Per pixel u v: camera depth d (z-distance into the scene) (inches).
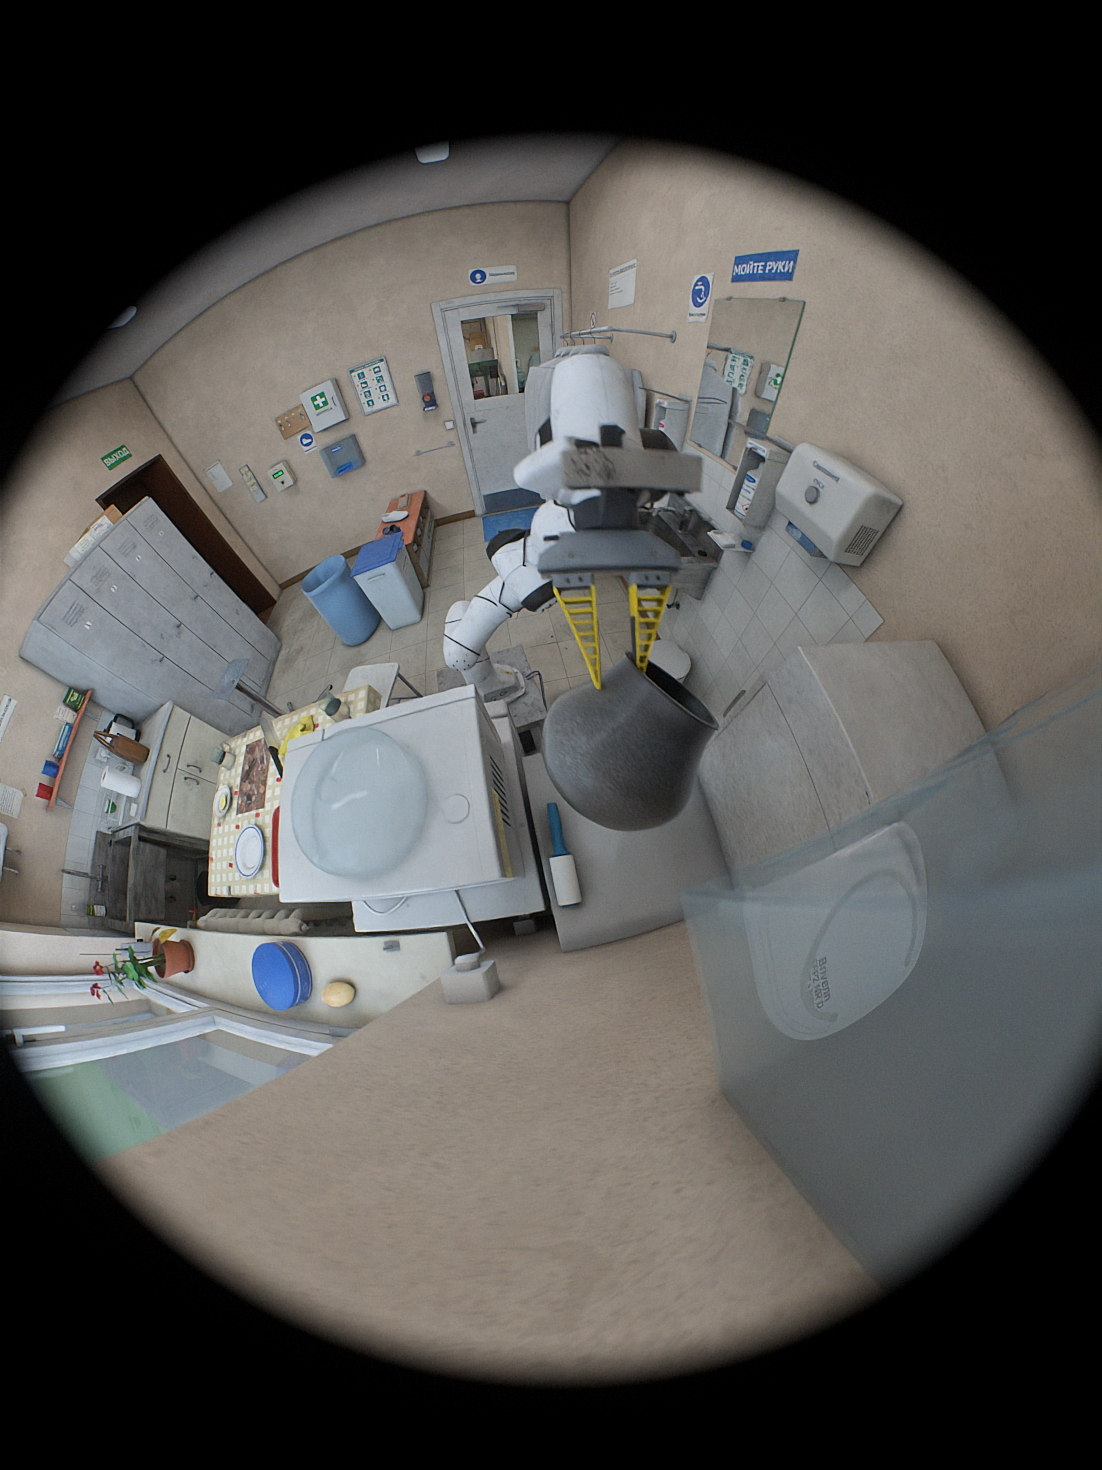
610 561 9.70
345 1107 4.47
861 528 14.95
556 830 25.68
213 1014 15.50
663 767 11.12
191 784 42.80
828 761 12.46
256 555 80.00
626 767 10.98
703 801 27.61
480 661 38.37
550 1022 10.76
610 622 79.44
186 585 40.34
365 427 58.13
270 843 31.15
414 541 81.12
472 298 28.85
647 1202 1.97
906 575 14.70
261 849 30.06
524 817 28.04
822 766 12.94
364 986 22.31
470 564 92.12
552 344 47.38
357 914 24.65
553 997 13.74
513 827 25.47
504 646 77.28
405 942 24.19
